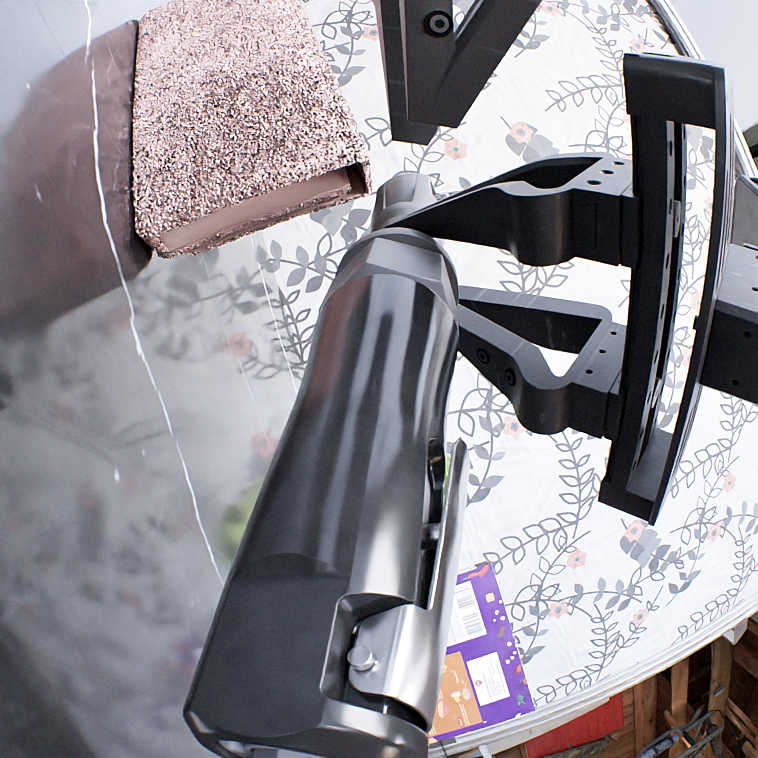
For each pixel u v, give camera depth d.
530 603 0.737
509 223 0.126
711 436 0.722
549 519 0.727
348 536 0.065
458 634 0.338
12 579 0.089
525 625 0.740
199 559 0.199
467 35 0.081
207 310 0.331
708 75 0.073
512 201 0.118
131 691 0.114
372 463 0.077
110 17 0.234
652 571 0.737
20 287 0.127
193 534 0.203
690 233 0.699
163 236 0.237
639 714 4.201
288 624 0.056
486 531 0.727
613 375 0.146
